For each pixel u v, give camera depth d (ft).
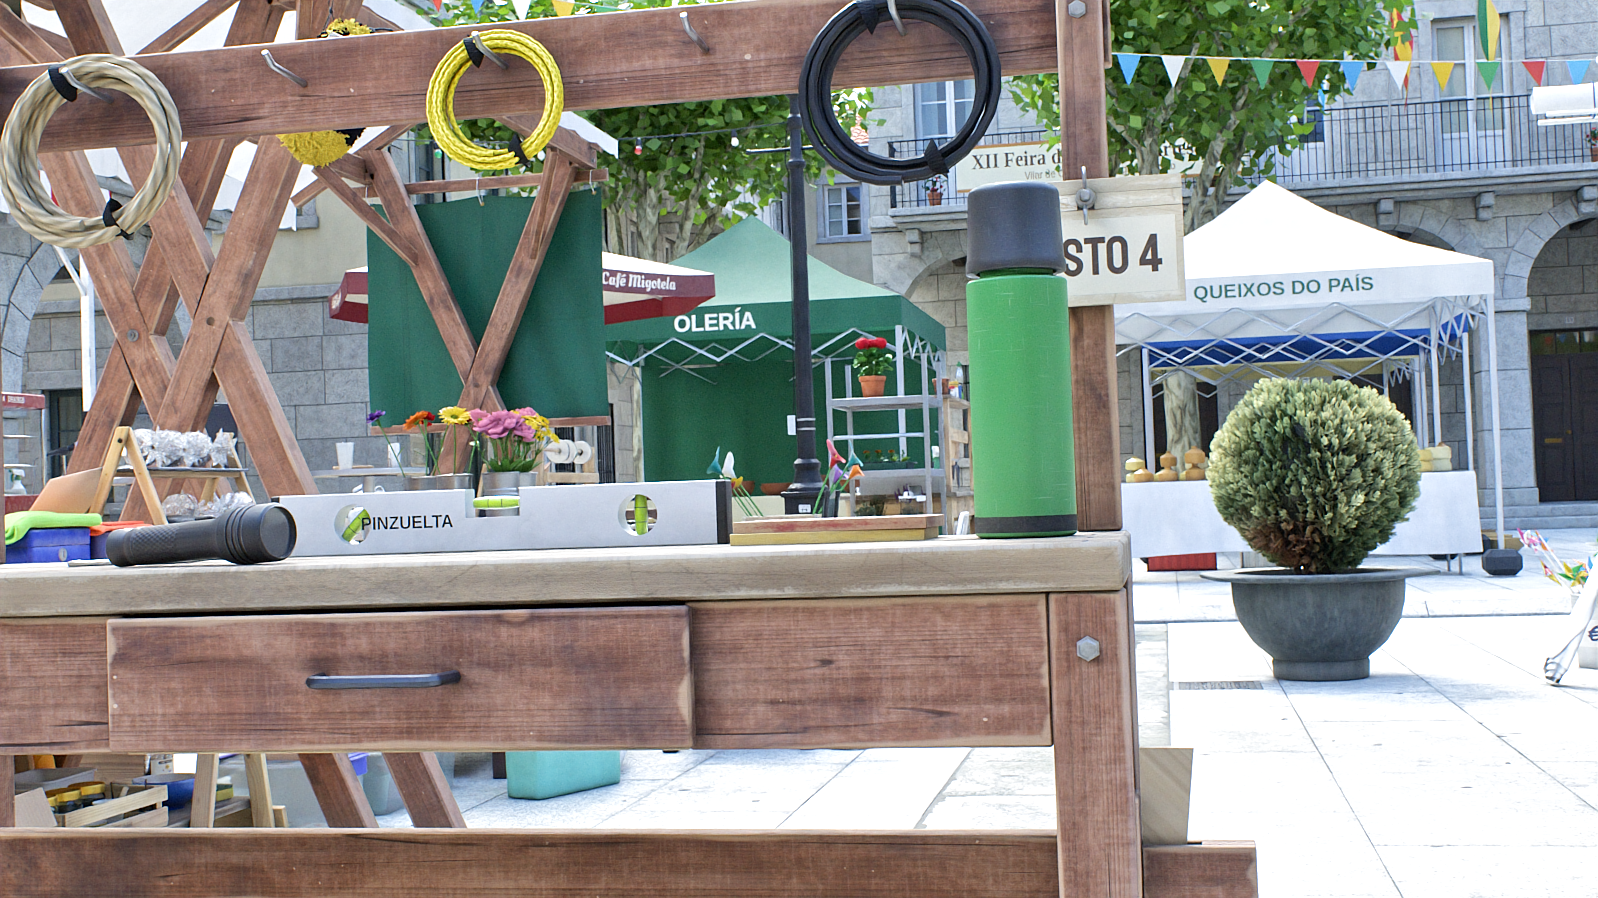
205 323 14.708
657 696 4.110
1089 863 3.948
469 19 70.183
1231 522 26.528
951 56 5.021
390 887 4.982
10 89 5.595
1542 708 21.920
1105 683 3.950
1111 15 63.650
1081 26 4.861
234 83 5.446
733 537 4.642
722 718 4.130
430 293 23.589
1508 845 13.918
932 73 5.030
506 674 4.182
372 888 4.992
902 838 4.707
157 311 15.585
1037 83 64.399
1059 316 4.480
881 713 4.058
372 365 24.056
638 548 4.736
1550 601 36.366
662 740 4.106
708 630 4.141
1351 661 25.685
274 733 4.293
